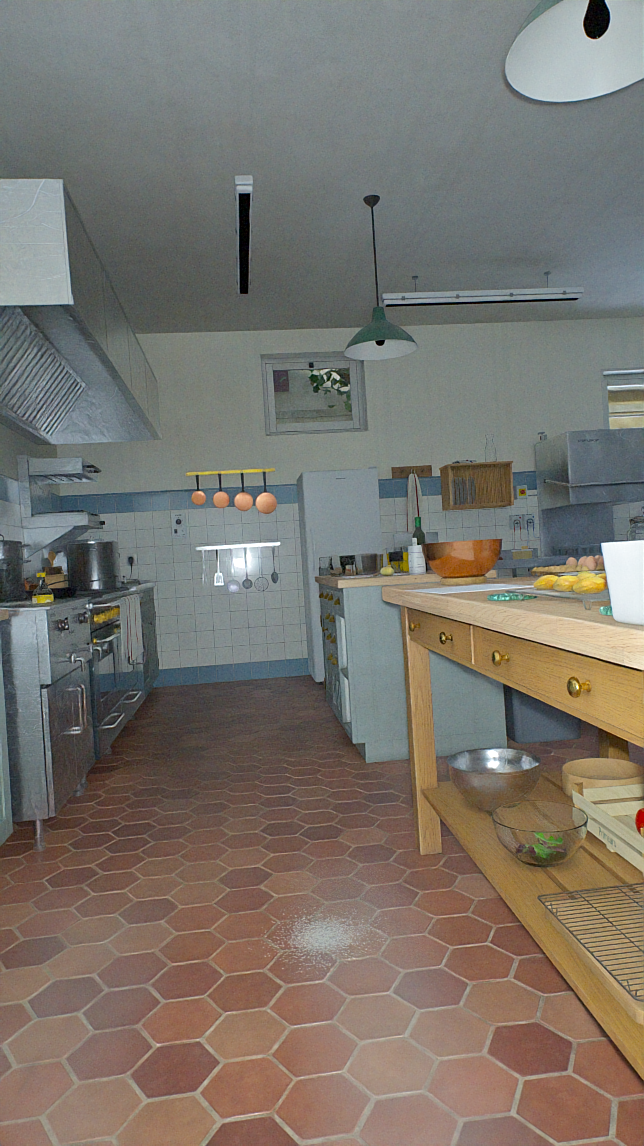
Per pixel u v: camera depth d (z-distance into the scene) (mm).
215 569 6654
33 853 2860
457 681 3825
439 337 6853
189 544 6629
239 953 2031
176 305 5915
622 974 1355
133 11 2816
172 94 3305
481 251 5235
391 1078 1520
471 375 6887
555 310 6668
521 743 3964
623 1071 1505
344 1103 1461
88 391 5919
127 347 4348
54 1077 1595
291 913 2236
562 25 1932
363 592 3771
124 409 5949
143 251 4884
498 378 6914
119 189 4083
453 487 6783
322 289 5762
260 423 6689
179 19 2868
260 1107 1465
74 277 2946
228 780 3634
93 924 2254
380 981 1857
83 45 2978
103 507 6548
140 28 2903
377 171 4059
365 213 4540
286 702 5516
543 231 4977
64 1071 1611
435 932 2074
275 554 6708
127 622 4297
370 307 6249
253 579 6689
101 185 4032
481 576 2473
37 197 2845
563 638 1184
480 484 6884
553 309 6636
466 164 4051
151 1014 1789
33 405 5137
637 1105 1416
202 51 3047
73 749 3201
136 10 2812
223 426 6655
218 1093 1511
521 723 3955
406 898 2285
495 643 1684
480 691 3838
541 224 4867
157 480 6599
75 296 2938
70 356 5115
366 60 3162
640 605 995
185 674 6634
